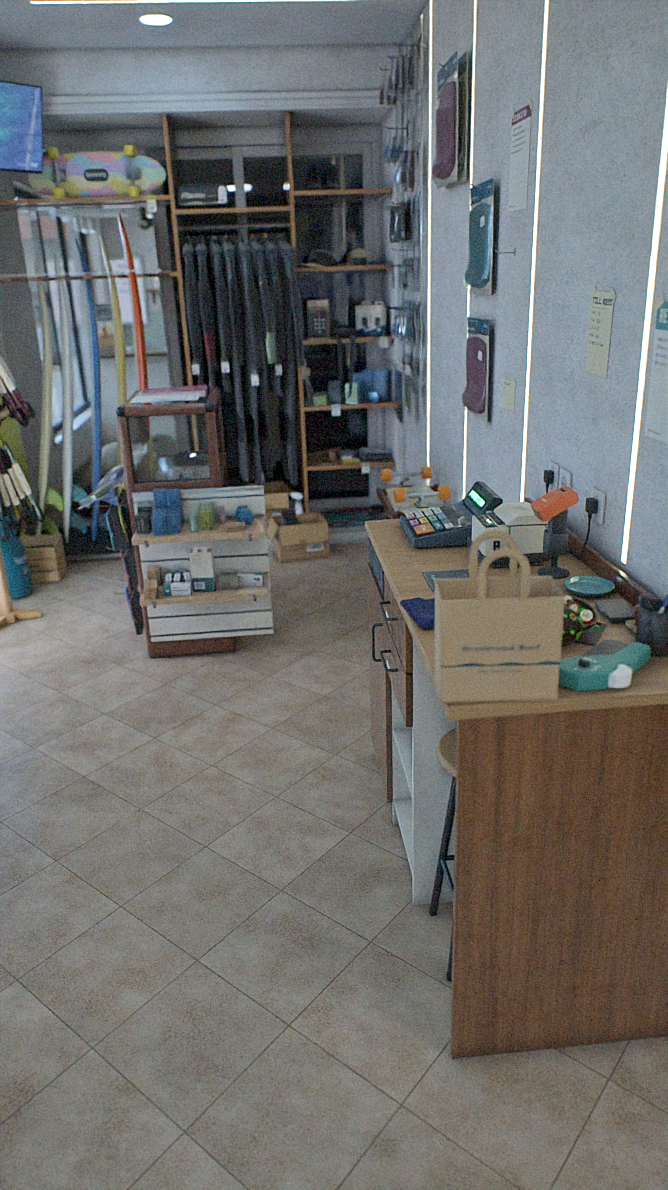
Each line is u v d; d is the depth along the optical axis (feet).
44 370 16.593
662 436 6.000
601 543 7.258
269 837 8.628
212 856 8.376
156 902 7.783
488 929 5.704
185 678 12.163
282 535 16.680
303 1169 5.411
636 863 5.612
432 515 8.404
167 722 10.963
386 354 17.926
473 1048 6.105
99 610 14.835
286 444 17.993
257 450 17.423
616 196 6.517
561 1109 5.734
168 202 15.971
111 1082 6.049
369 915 7.527
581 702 5.093
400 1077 6.002
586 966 5.912
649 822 5.495
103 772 9.892
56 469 22.751
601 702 5.106
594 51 6.756
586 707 5.109
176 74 14.605
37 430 21.129
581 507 7.672
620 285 6.546
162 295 17.617
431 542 7.904
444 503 13.756
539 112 8.110
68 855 8.472
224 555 12.264
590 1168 5.355
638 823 5.490
